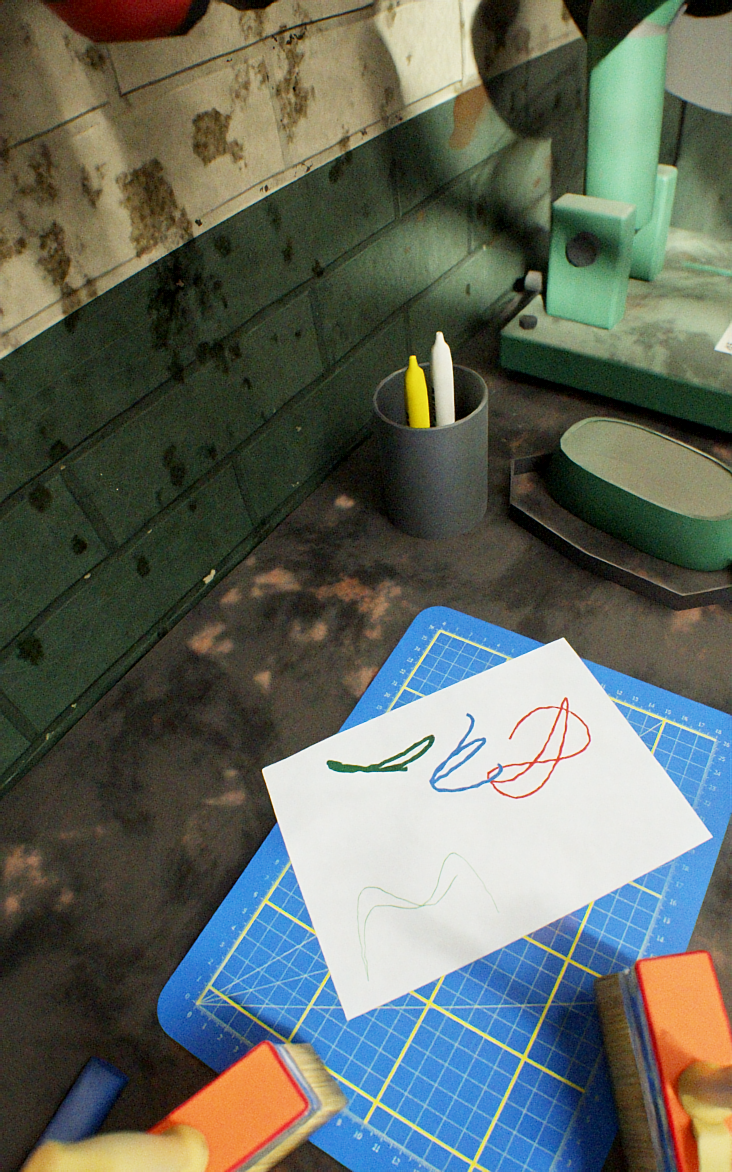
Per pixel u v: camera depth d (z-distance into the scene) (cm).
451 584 49.0
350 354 55.6
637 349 56.2
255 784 40.9
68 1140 28.3
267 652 47.1
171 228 37.5
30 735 43.6
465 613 47.2
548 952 33.0
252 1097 24.2
